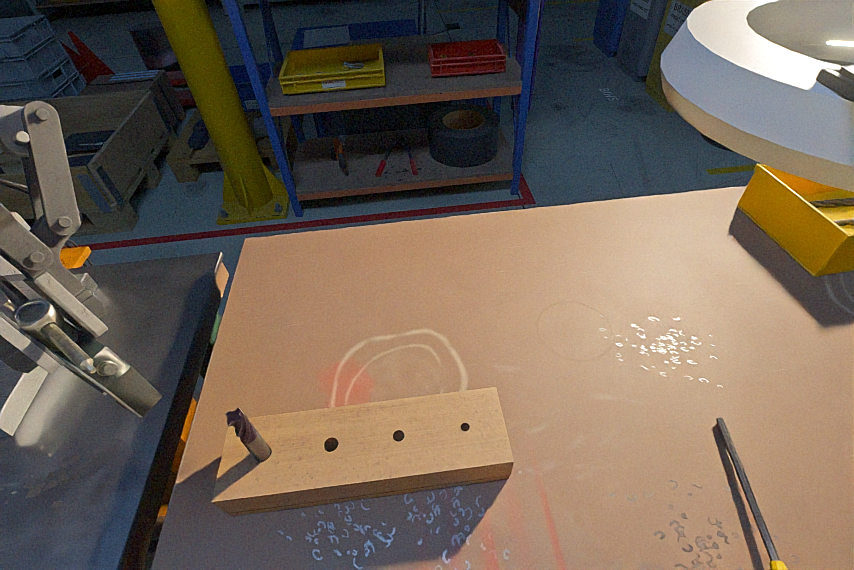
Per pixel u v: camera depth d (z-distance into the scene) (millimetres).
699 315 437
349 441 325
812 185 549
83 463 396
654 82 2723
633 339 420
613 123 2574
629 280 474
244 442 295
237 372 411
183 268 574
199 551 308
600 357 408
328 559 302
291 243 539
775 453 340
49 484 383
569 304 454
